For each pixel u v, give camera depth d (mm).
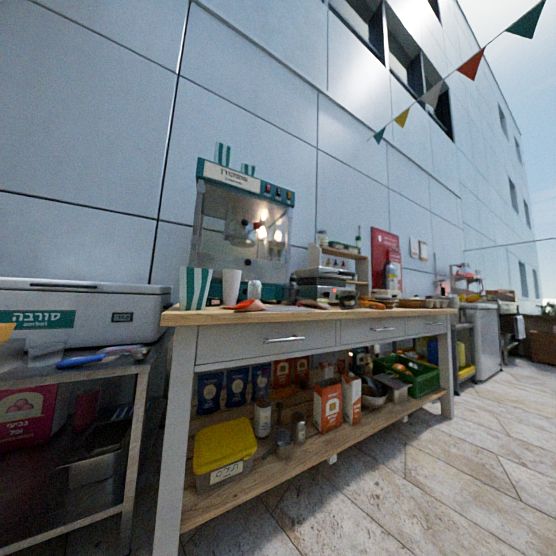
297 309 598
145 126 1007
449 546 511
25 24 801
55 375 423
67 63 865
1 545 371
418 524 563
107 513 450
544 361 2104
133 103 987
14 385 391
